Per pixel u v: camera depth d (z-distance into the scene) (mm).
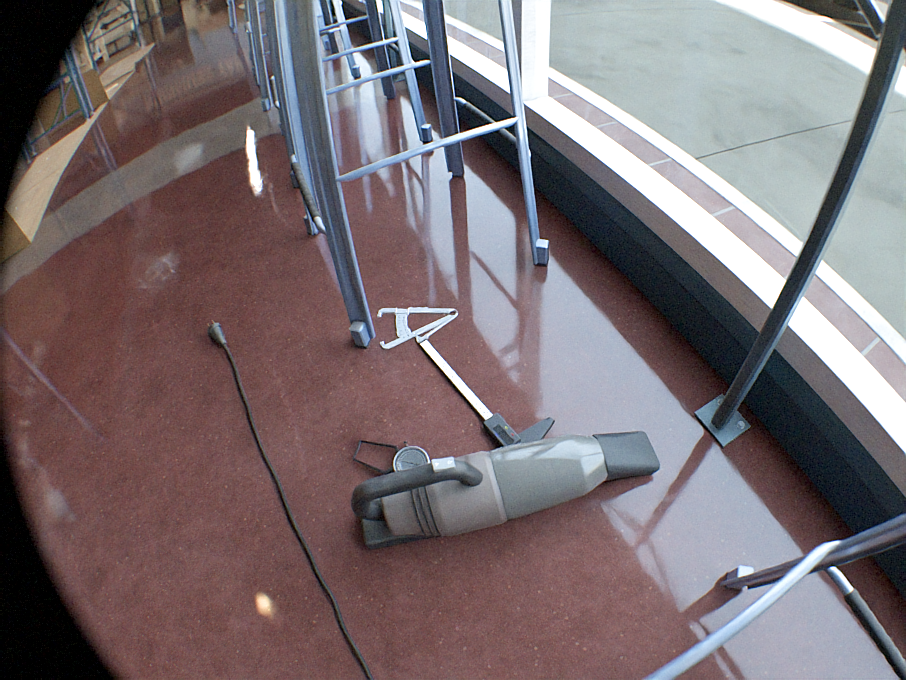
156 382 810
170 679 451
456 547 669
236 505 673
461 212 1149
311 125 602
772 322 592
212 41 2660
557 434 794
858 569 626
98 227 1175
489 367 873
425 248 1067
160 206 1218
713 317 828
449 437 784
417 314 946
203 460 716
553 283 1006
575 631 594
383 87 1543
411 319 938
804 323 693
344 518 683
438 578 636
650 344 915
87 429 714
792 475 744
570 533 689
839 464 663
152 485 668
